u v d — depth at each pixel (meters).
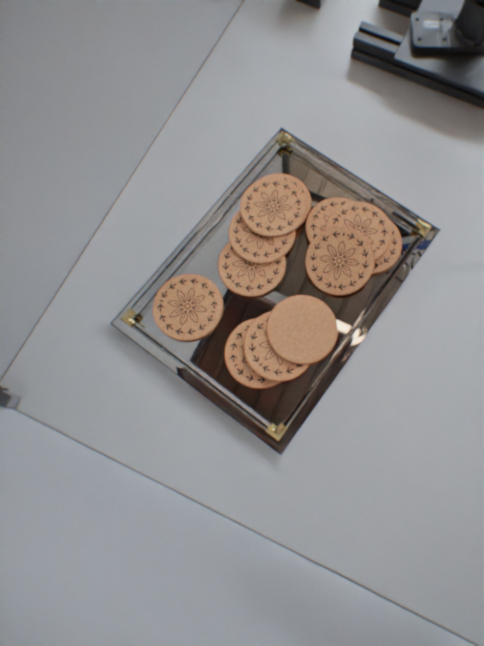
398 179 0.651
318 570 0.498
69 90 0.476
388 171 0.654
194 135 0.666
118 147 0.593
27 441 0.468
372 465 0.548
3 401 0.546
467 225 0.633
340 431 0.558
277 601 0.369
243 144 0.663
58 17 0.427
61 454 0.477
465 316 0.599
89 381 0.571
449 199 0.644
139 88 0.582
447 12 0.661
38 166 0.481
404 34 0.720
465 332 0.593
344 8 0.732
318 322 0.570
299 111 0.679
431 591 0.514
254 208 0.606
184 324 0.575
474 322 0.597
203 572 0.358
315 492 0.540
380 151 0.663
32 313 0.573
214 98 0.684
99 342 0.584
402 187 0.648
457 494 0.541
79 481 0.425
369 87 0.692
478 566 0.521
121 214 0.632
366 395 0.570
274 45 0.711
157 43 0.578
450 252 0.622
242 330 0.573
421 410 0.566
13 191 0.464
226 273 0.593
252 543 0.483
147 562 0.330
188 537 0.415
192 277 0.591
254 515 0.532
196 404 0.565
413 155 0.662
